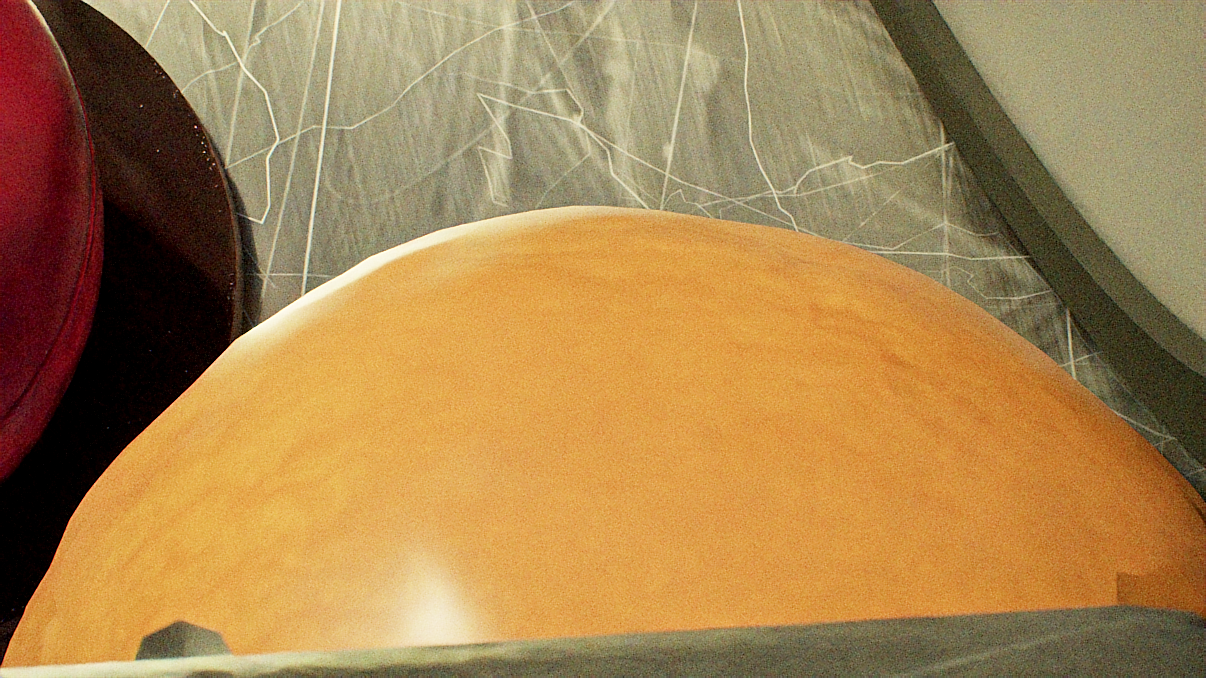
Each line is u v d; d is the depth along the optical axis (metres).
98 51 0.324
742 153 0.319
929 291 0.160
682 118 0.320
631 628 0.136
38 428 0.288
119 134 0.322
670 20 0.323
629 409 0.144
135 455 0.161
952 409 0.149
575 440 0.142
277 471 0.146
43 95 0.280
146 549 0.149
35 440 0.291
